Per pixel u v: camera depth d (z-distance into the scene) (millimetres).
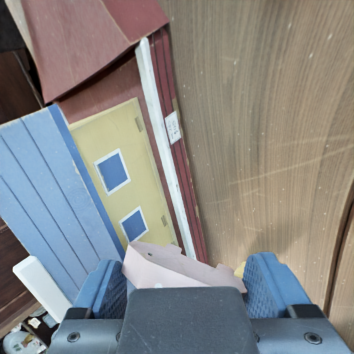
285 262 296
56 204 223
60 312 305
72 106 312
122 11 217
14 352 2209
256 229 292
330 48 188
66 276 283
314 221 246
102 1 213
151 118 244
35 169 204
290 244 277
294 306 94
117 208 258
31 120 182
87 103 293
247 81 214
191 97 247
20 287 1586
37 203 225
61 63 267
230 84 222
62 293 301
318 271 277
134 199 271
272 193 254
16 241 1504
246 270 139
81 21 230
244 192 272
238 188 274
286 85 203
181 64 238
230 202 291
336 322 307
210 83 230
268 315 108
